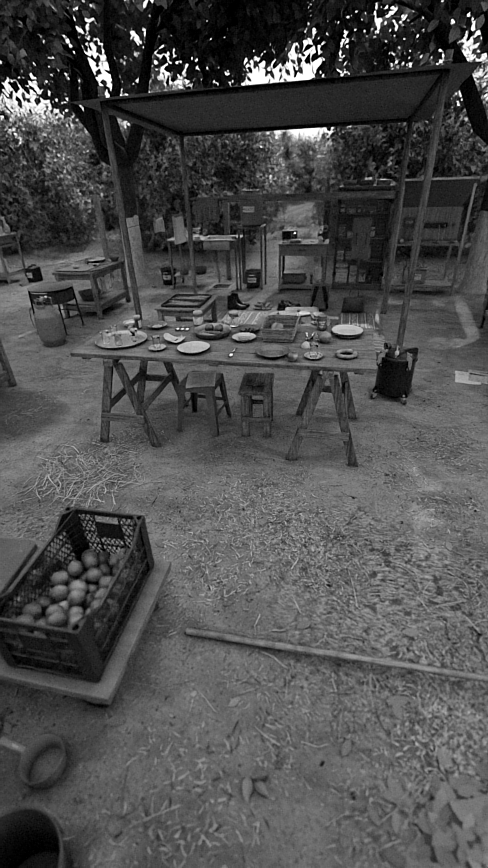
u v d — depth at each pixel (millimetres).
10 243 8286
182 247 10549
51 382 4184
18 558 1826
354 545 2237
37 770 1441
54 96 7308
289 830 1289
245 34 4862
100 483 2782
